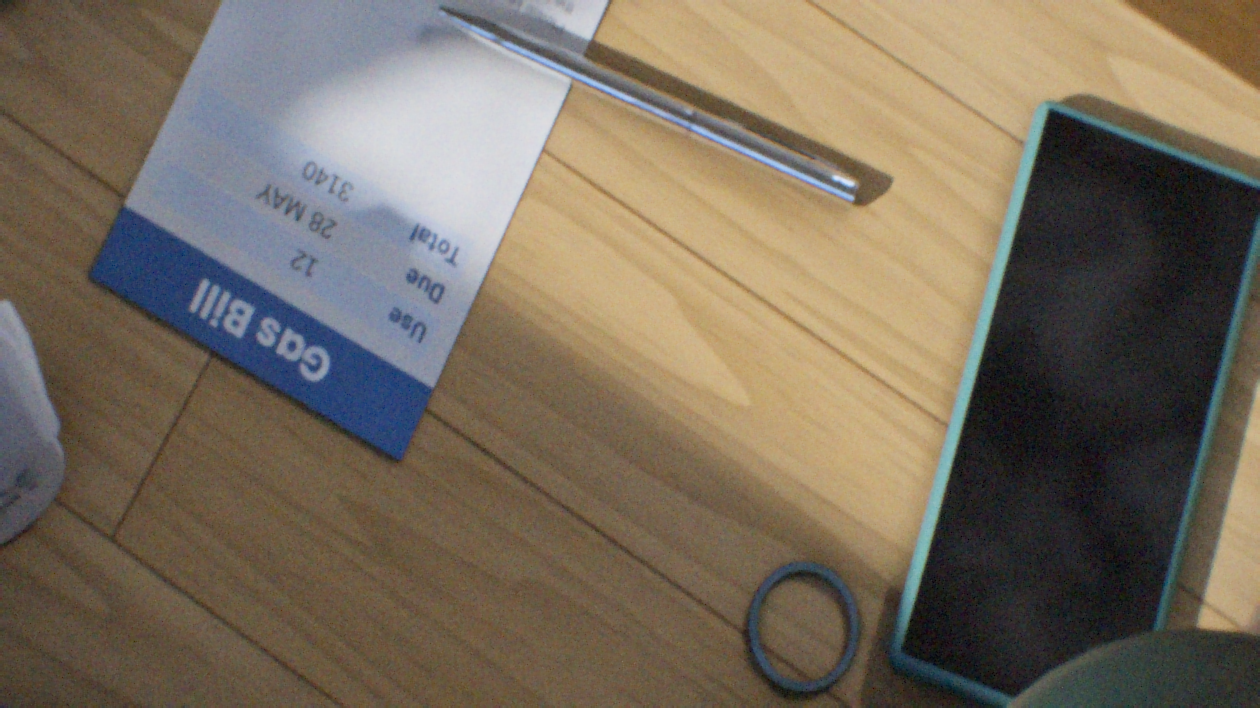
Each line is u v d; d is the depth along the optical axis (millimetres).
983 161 919
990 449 890
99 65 929
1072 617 879
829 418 903
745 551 895
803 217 916
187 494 900
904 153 920
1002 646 878
